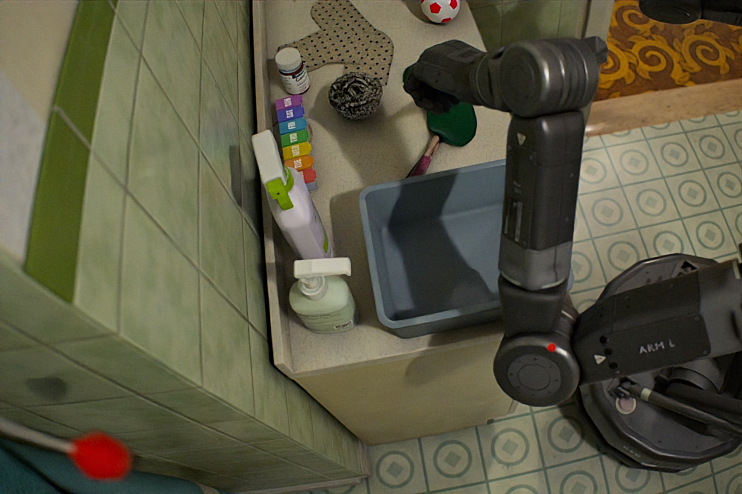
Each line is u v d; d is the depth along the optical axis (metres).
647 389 1.144
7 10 0.307
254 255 0.800
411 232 0.853
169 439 0.711
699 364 1.094
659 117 1.813
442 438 1.465
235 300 0.672
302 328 0.811
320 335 0.803
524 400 0.620
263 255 0.851
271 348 0.786
